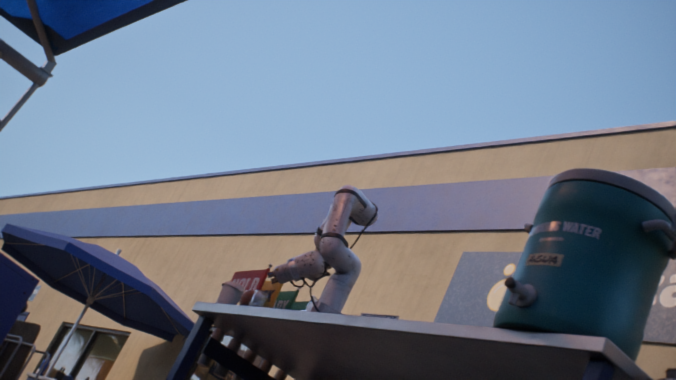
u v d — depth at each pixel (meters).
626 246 2.104
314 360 3.030
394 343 2.485
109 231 13.553
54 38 7.303
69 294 10.867
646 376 2.002
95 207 14.552
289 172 10.939
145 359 10.739
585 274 2.073
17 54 7.337
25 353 4.457
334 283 3.017
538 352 2.073
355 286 8.800
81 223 14.497
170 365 10.282
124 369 10.944
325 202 9.966
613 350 1.938
